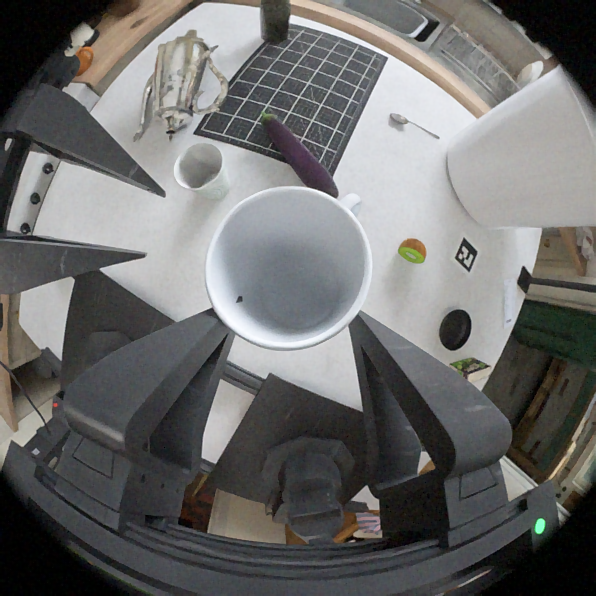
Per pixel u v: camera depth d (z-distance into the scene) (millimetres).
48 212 352
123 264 397
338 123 398
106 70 318
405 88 397
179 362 52
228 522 851
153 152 374
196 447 65
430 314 467
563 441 886
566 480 722
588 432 798
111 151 57
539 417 1551
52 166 374
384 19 459
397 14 407
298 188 79
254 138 390
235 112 377
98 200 372
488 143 278
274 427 428
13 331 447
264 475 434
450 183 436
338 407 434
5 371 378
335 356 458
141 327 381
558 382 1461
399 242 441
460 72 391
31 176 319
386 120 407
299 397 424
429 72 400
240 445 428
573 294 608
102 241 385
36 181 349
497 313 489
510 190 281
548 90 107
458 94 412
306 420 432
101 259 69
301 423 432
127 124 353
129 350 50
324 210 85
